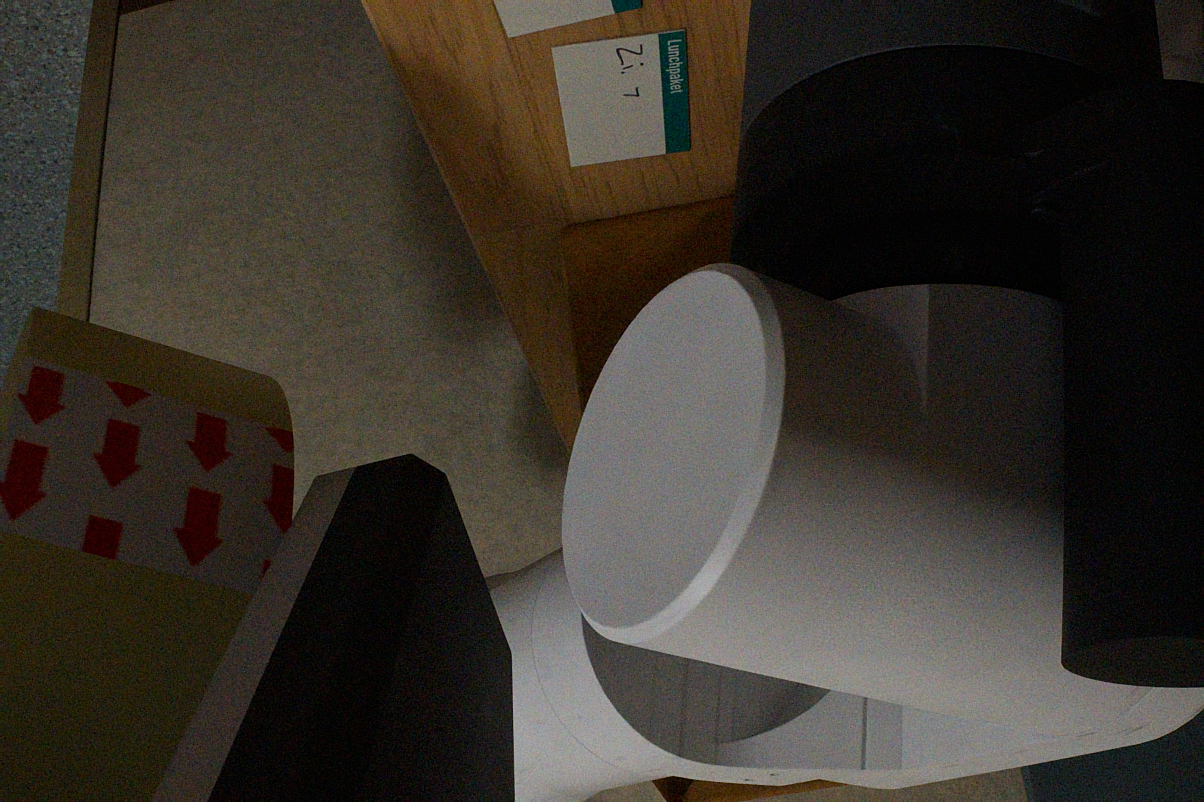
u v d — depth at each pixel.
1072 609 0.184
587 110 0.517
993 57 0.221
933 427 0.197
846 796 0.904
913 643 0.205
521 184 0.560
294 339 1.150
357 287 1.160
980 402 0.204
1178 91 0.196
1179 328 0.183
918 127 0.219
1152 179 0.192
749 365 0.192
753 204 0.244
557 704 0.302
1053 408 0.211
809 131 0.233
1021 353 0.211
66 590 0.075
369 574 0.074
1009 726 0.240
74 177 1.283
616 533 0.216
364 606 0.071
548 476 1.049
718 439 0.195
